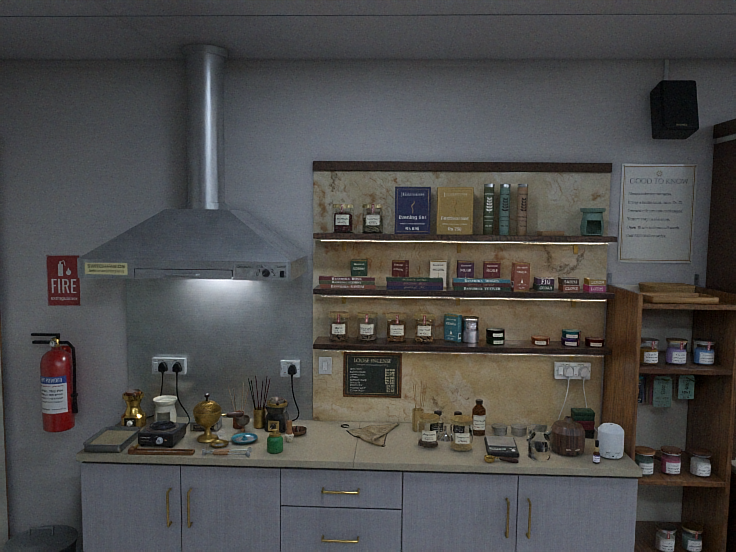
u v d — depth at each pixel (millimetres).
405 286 2687
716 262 2681
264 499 2467
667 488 2866
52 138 2858
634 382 2481
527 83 2744
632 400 2496
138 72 2814
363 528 2460
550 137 2760
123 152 2850
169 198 2859
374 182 2798
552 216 2777
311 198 2831
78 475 2999
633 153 2751
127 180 2860
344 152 2806
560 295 2632
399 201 2710
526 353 2668
